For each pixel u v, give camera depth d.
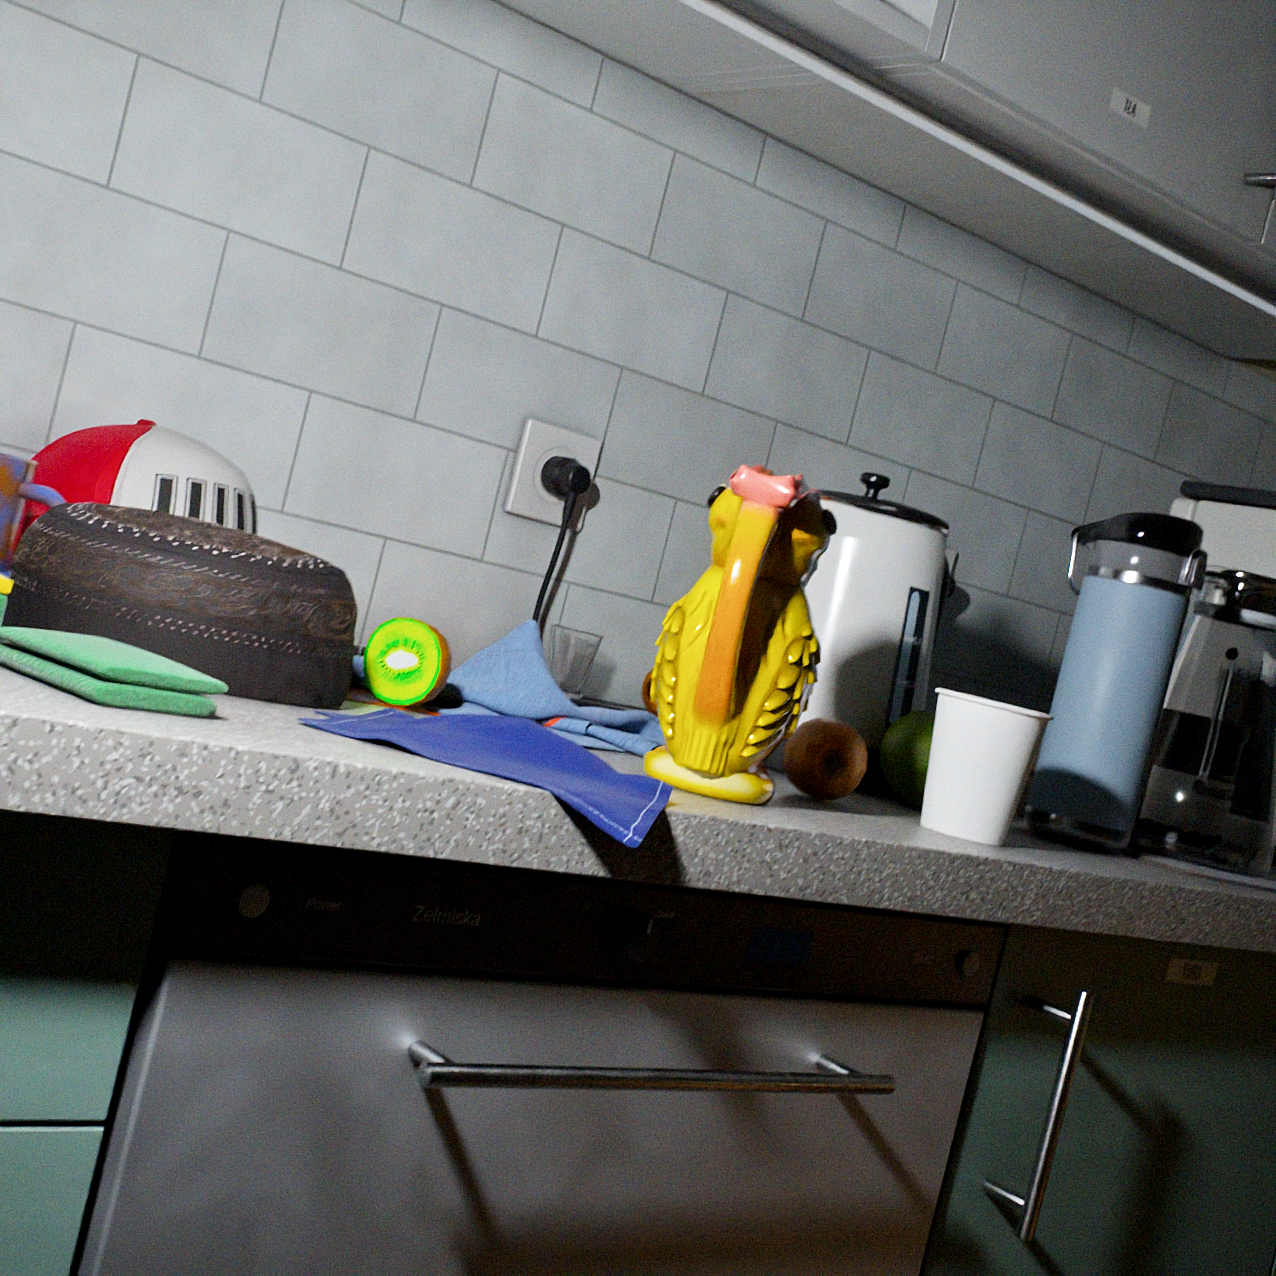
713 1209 1.093
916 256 1.882
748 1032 1.085
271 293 1.450
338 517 1.521
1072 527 2.111
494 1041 0.969
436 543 1.585
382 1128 0.934
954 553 1.982
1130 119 1.550
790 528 1.079
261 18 1.407
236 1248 0.892
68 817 0.764
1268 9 1.641
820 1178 1.147
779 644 1.080
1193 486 1.853
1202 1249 1.450
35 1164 0.825
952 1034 1.203
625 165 1.639
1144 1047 1.352
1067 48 1.488
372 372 1.518
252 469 1.466
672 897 1.029
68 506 1.048
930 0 1.396
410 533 1.567
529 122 1.570
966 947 1.197
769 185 1.746
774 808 1.114
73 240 1.347
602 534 1.694
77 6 1.320
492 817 0.899
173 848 0.859
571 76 1.588
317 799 0.836
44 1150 0.827
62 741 0.757
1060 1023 1.283
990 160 1.574
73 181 1.340
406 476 1.555
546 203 1.594
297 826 0.832
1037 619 2.101
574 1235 1.027
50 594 0.988
